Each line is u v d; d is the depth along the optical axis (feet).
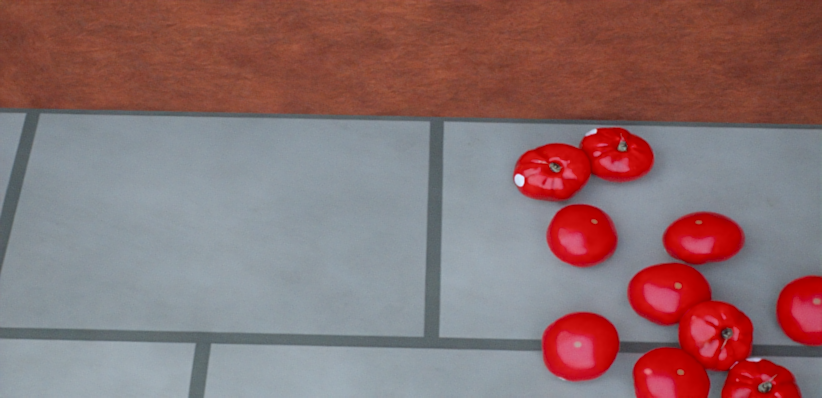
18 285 6.764
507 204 7.058
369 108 7.357
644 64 6.977
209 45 6.940
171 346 6.559
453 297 6.723
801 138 7.317
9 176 7.164
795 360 6.515
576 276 6.796
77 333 6.601
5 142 7.298
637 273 6.610
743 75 7.032
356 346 6.559
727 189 7.115
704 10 6.614
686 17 6.661
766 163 7.217
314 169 7.192
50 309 6.682
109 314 6.665
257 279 6.785
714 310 6.360
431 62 7.009
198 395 6.403
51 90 7.296
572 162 6.942
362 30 6.809
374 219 7.001
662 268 6.563
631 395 6.404
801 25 6.689
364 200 7.073
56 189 7.114
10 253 6.876
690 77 7.057
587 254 6.670
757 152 7.260
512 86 7.161
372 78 7.135
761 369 6.259
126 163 7.215
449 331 6.609
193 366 6.494
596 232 6.688
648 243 6.914
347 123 7.377
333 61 7.023
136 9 6.719
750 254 6.875
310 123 7.377
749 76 7.038
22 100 7.379
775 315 6.663
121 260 6.852
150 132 7.339
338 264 6.838
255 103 7.346
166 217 7.008
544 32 6.785
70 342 6.572
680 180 7.150
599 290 6.748
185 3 6.672
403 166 7.204
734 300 6.714
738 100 7.211
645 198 7.081
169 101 7.351
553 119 7.394
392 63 7.025
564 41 6.840
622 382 6.445
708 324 6.329
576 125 7.369
